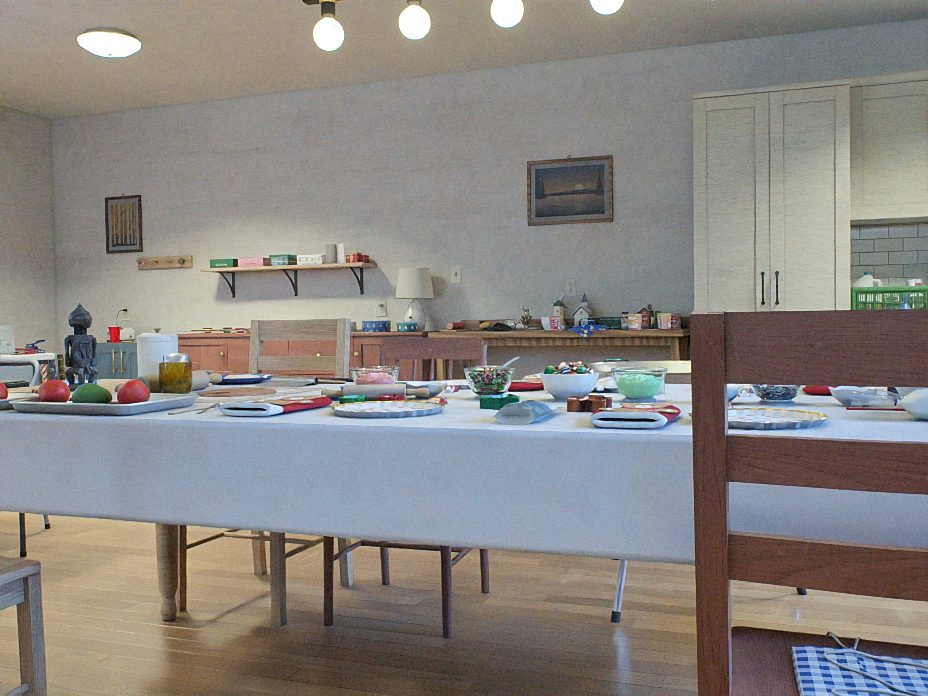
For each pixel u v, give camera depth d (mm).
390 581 3218
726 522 963
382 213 6240
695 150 4922
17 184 6889
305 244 6455
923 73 4750
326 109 6362
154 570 3406
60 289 7232
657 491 1394
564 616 2815
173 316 6865
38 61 5628
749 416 1610
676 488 1384
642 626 2714
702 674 996
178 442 1698
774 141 4781
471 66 5889
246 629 2740
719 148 4886
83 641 2657
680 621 2753
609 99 5677
